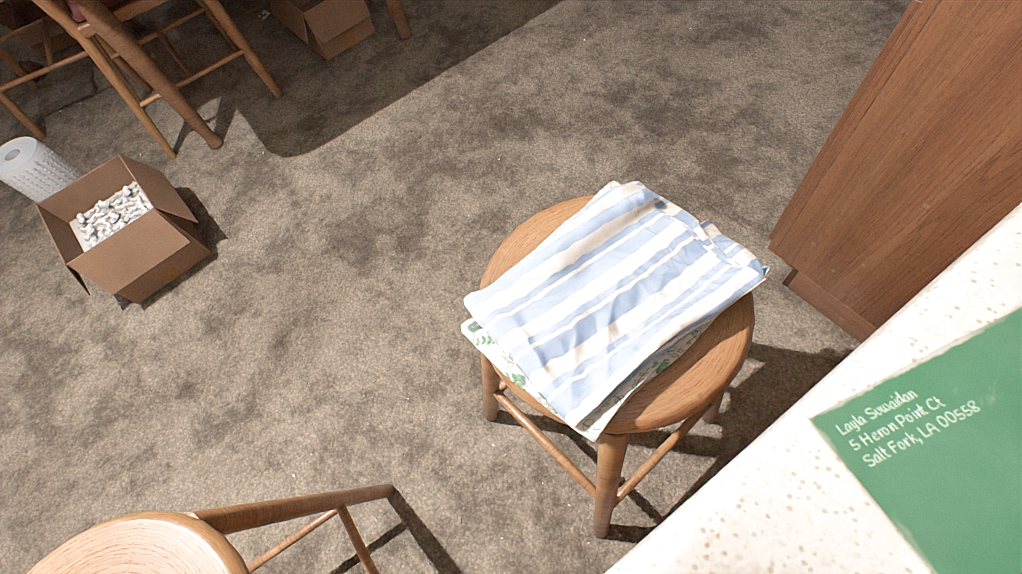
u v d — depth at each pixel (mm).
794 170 1357
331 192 1558
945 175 747
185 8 2207
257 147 1708
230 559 503
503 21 1844
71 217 1455
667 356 514
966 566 179
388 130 1653
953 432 199
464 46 1806
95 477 1224
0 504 1225
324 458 1166
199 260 1500
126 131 1852
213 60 1988
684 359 530
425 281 1356
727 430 1070
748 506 199
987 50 616
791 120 1439
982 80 639
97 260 1288
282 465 1173
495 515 1057
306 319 1353
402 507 1091
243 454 1199
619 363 505
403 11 1964
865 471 198
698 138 1456
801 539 191
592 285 560
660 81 1586
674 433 918
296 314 1365
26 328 1475
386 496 1073
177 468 1206
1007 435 196
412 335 1285
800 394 1084
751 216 1309
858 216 914
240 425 1235
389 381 1235
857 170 858
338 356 1287
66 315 1477
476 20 1870
